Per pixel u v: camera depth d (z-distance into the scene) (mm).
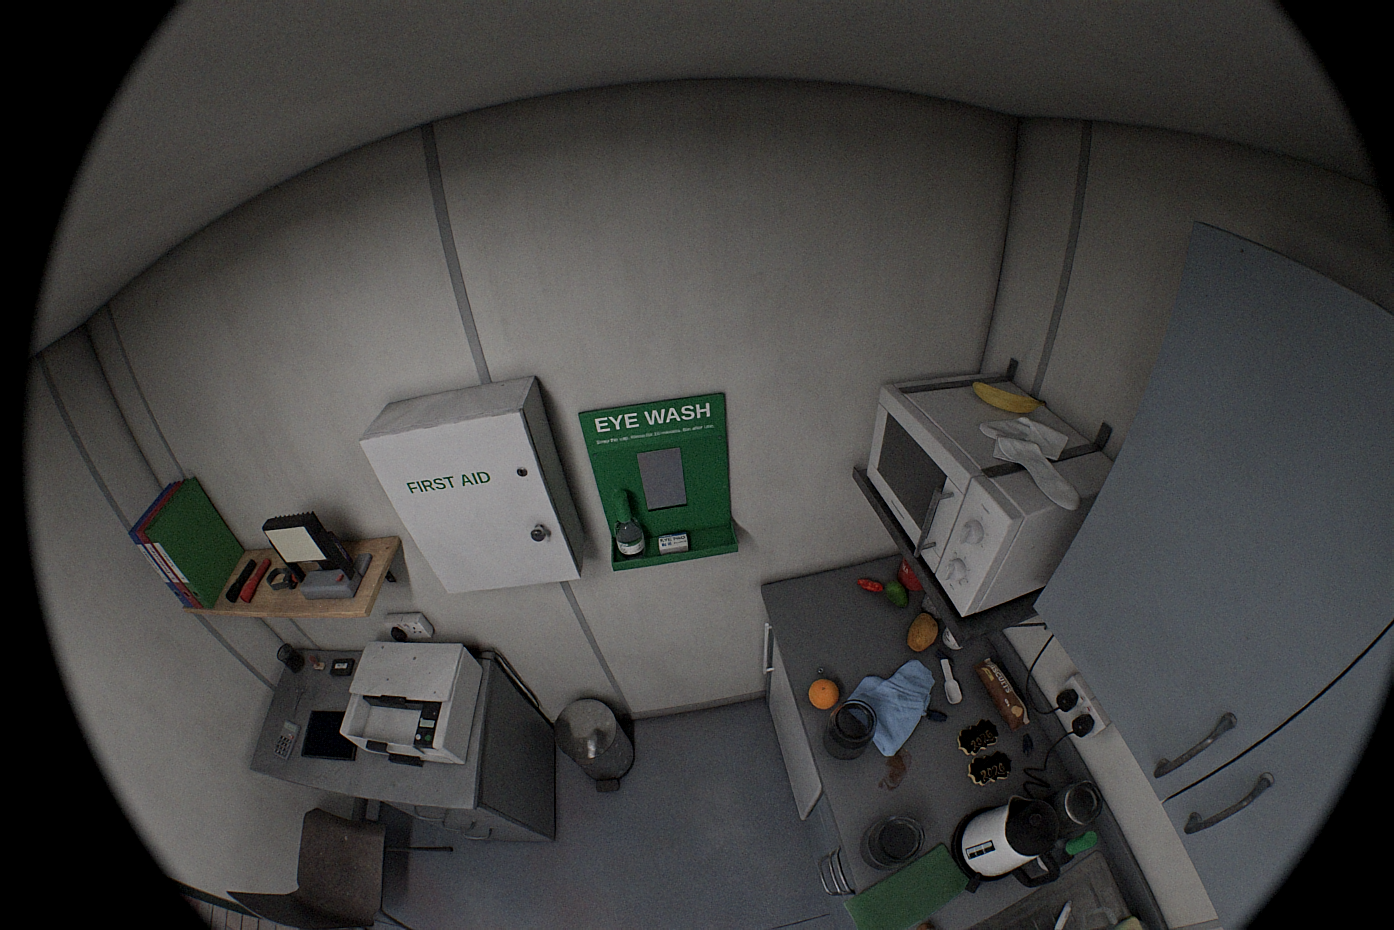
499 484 809
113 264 253
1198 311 288
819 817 1054
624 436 967
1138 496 400
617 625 1365
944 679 1024
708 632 1476
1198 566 312
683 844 1331
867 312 925
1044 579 738
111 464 502
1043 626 900
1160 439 363
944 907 555
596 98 604
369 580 871
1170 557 352
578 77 509
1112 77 292
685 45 420
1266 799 147
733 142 689
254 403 714
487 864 1175
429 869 1095
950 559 758
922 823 727
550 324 811
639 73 540
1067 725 783
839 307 907
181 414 645
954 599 751
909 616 1205
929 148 738
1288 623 189
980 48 343
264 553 912
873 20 318
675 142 673
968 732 881
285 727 910
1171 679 329
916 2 256
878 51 427
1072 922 429
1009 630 1033
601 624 1348
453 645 1149
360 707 964
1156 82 247
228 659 857
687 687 1691
